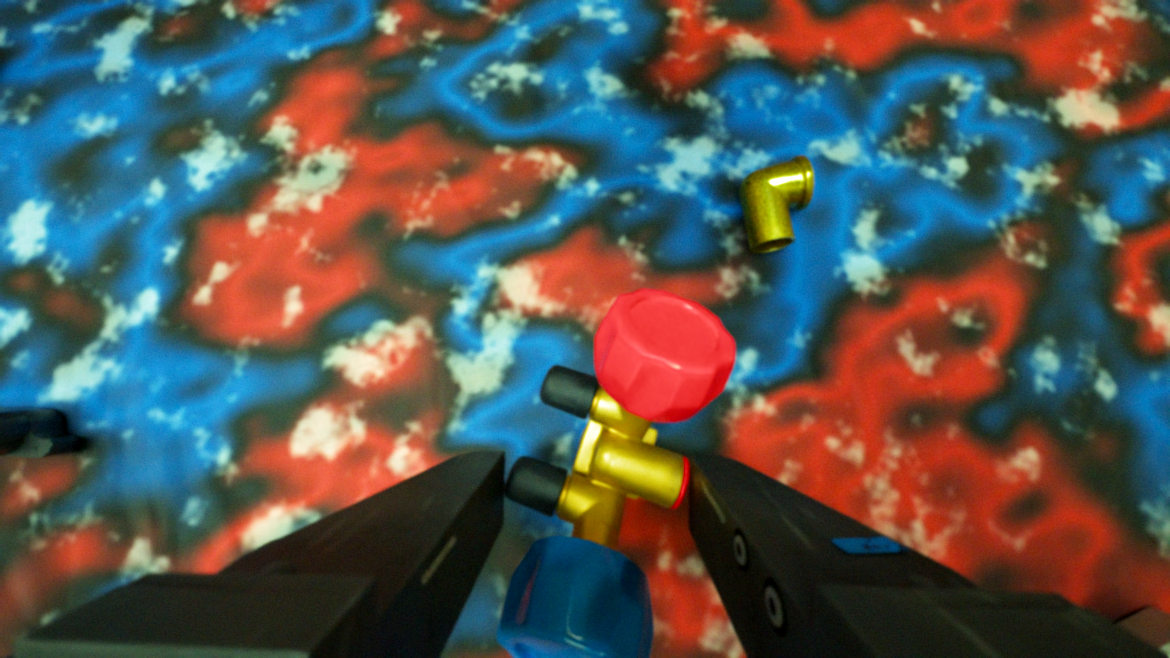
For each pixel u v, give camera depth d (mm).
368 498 88
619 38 215
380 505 85
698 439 176
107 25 215
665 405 97
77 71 210
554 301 187
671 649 160
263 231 193
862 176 200
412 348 183
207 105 206
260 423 176
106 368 180
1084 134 205
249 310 186
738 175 200
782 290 188
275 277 189
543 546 101
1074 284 190
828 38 215
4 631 160
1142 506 171
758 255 192
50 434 168
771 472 173
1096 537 168
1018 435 176
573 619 84
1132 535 169
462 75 210
